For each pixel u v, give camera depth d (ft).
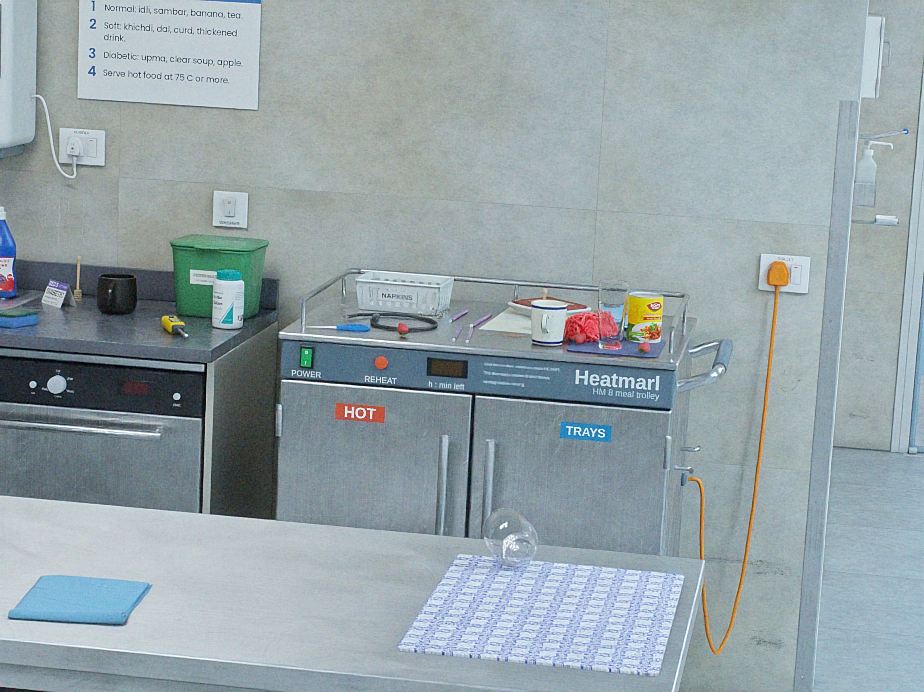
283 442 16.518
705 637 18.660
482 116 18.242
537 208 18.294
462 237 18.431
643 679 10.312
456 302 18.074
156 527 12.457
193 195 18.734
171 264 18.862
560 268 18.345
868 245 28.077
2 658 10.465
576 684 10.194
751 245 18.069
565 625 11.018
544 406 16.163
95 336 17.099
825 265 18.002
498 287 18.452
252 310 18.271
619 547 16.246
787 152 17.903
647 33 17.924
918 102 27.696
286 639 10.622
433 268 18.512
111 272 18.888
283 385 16.446
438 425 16.310
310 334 16.338
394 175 18.436
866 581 22.511
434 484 16.388
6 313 17.271
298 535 12.442
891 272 28.087
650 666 10.462
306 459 16.511
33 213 18.980
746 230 18.055
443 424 16.303
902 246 28.013
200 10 18.446
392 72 18.299
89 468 17.200
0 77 18.102
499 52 18.135
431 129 18.325
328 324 16.771
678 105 17.978
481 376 16.200
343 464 16.472
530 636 10.816
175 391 16.975
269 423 18.775
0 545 11.951
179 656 10.326
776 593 18.504
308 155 18.523
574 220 18.262
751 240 18.062
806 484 18.316
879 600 21.873
